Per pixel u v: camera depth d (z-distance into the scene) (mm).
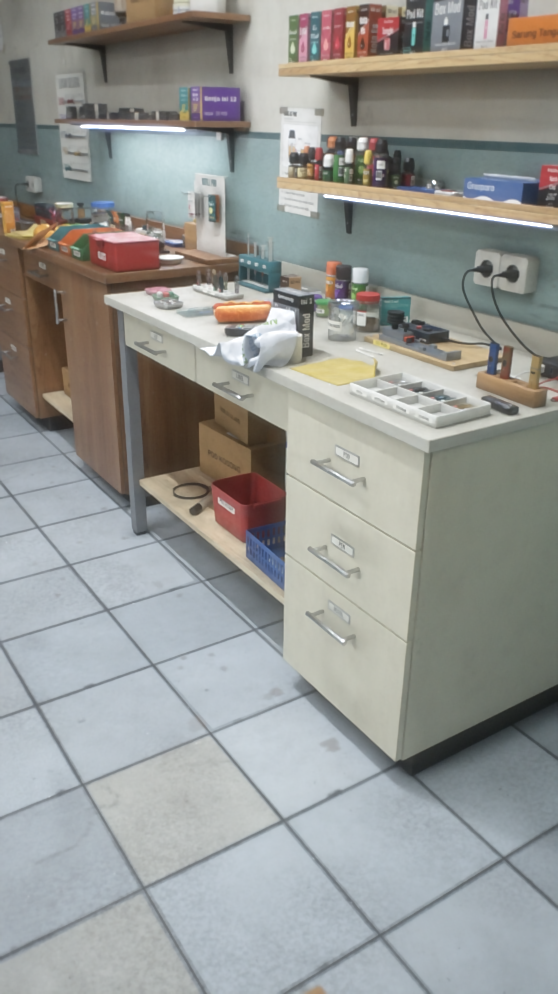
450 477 1446
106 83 3475
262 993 1299
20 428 3636
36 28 4009
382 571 1566
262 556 2100
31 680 2017
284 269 2629
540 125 1734
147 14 2688
